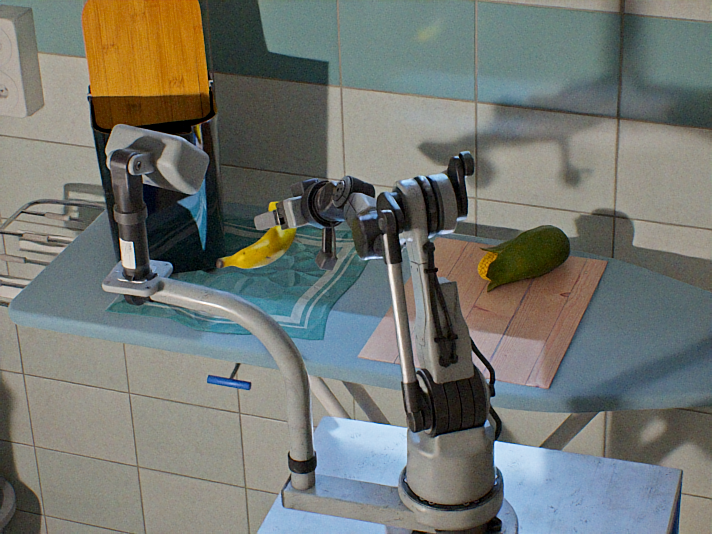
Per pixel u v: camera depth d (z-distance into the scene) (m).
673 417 2.539
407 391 1.719
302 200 2.092
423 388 1.755
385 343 2.196
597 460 2.023
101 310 2.297
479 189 2.473
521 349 2.172
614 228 2.428
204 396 2.835
